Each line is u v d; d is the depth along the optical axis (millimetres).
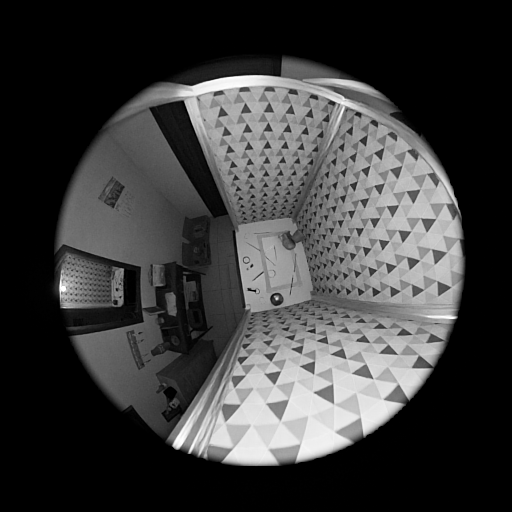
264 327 518
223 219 1939
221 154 371
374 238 287
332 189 448
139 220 719
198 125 190
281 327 477
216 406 81
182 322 858
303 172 540
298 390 117
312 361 194
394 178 128
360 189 284
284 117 220
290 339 344
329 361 171
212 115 177
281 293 920
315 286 874
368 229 308
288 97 128
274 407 87
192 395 496
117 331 311
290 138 323
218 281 1688
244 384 155
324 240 654
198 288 1461
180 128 406
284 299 908
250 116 213
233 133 279
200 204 1514
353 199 341
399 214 158
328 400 71
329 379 118
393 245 206
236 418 64
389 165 121
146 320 654
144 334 566
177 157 672
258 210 897
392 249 213
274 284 938
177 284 939
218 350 1418
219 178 478
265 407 89
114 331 285
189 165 834
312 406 71
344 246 478
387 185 164
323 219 612
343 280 516
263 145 360
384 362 76
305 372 163
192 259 1737
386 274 246
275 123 250
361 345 167
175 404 295
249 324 598
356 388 66
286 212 985
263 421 59
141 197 695
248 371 203
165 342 713
